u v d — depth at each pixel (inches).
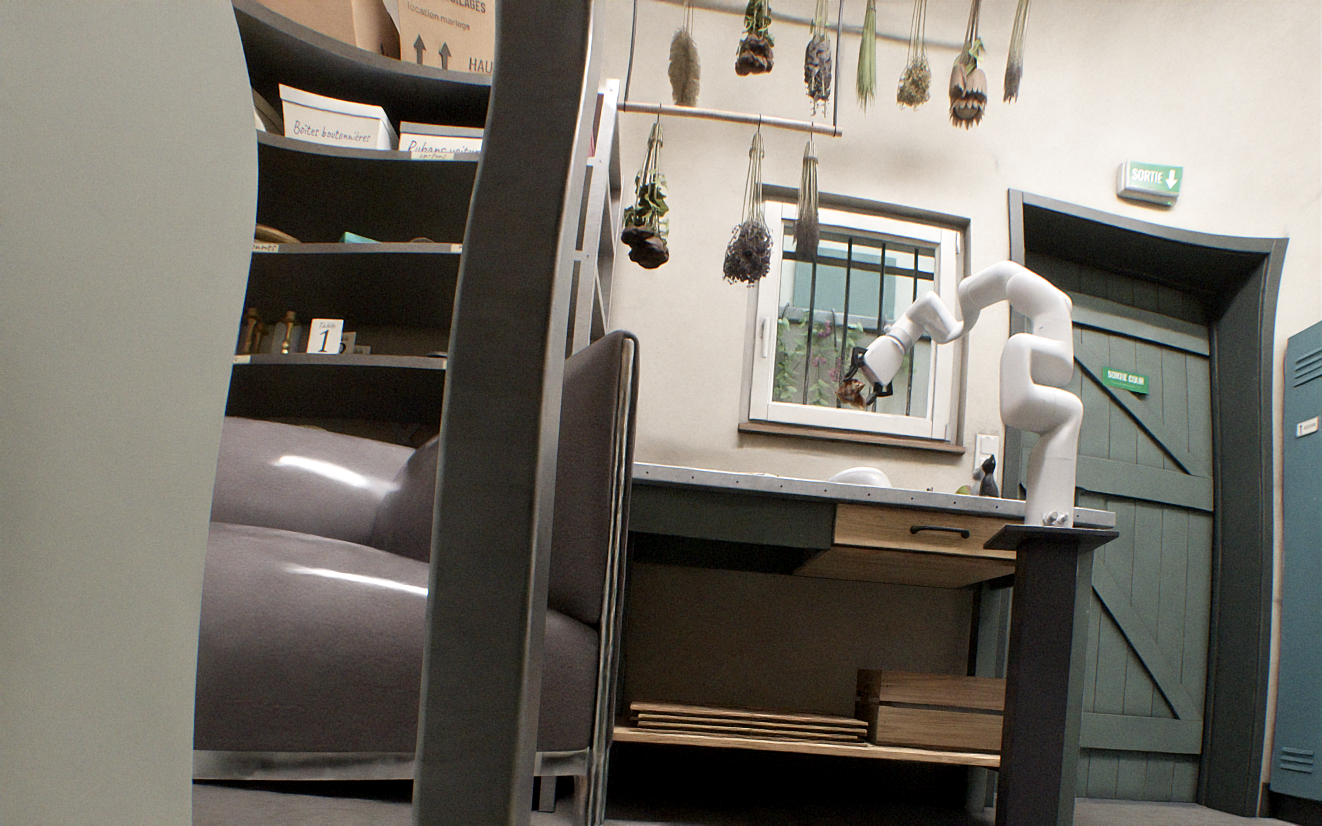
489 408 7.60
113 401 7.11
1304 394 93.78
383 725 24.31
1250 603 100.24
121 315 7.17
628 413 28.65
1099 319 106.04
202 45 8.57
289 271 71.85
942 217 94.73
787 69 91.44
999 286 64.21
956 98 85.14
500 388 7.61
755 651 92.48
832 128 69.90
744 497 68.57
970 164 93.82
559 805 74.98
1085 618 70.97
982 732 74.61
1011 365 58.04
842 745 71.59
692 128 90.55
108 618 7.34
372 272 73.12
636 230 67.28
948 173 93.57
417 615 25.02
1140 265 103.64
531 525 7.68
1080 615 70.92
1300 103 97.56
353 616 23.88
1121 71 95.47
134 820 7.98
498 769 7.68
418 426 87.74
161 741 8.50
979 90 82.02
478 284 7.57
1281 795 97.36
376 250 68.83
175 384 8.02
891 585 93.82
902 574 82.23
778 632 92.69
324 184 72.77
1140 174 93.98
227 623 21.71
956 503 68.45
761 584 92.39
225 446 38.35
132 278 7.30
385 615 24.45
